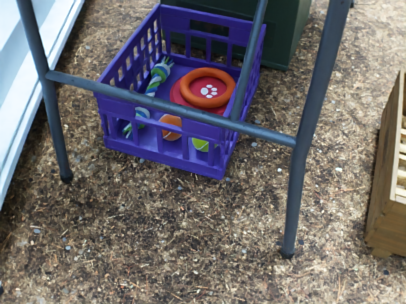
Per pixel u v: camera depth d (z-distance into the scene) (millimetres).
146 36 1097
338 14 453
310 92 552
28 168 1014
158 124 929
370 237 839
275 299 821
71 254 874
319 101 555
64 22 1177
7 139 870
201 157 1031
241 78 640
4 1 1044
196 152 1041
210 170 986
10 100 946
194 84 1163
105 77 933
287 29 1138
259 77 1201
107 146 1052
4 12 1008
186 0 1191
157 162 1032
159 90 1178
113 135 1013
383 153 920
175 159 999
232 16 1174
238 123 654
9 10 1014
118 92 696
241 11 1152
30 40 669
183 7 1212
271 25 1148
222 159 953
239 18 1170
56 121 826
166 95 1165
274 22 1137
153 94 1126
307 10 1344
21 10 624
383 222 789
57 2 1217
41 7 1118
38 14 1102
